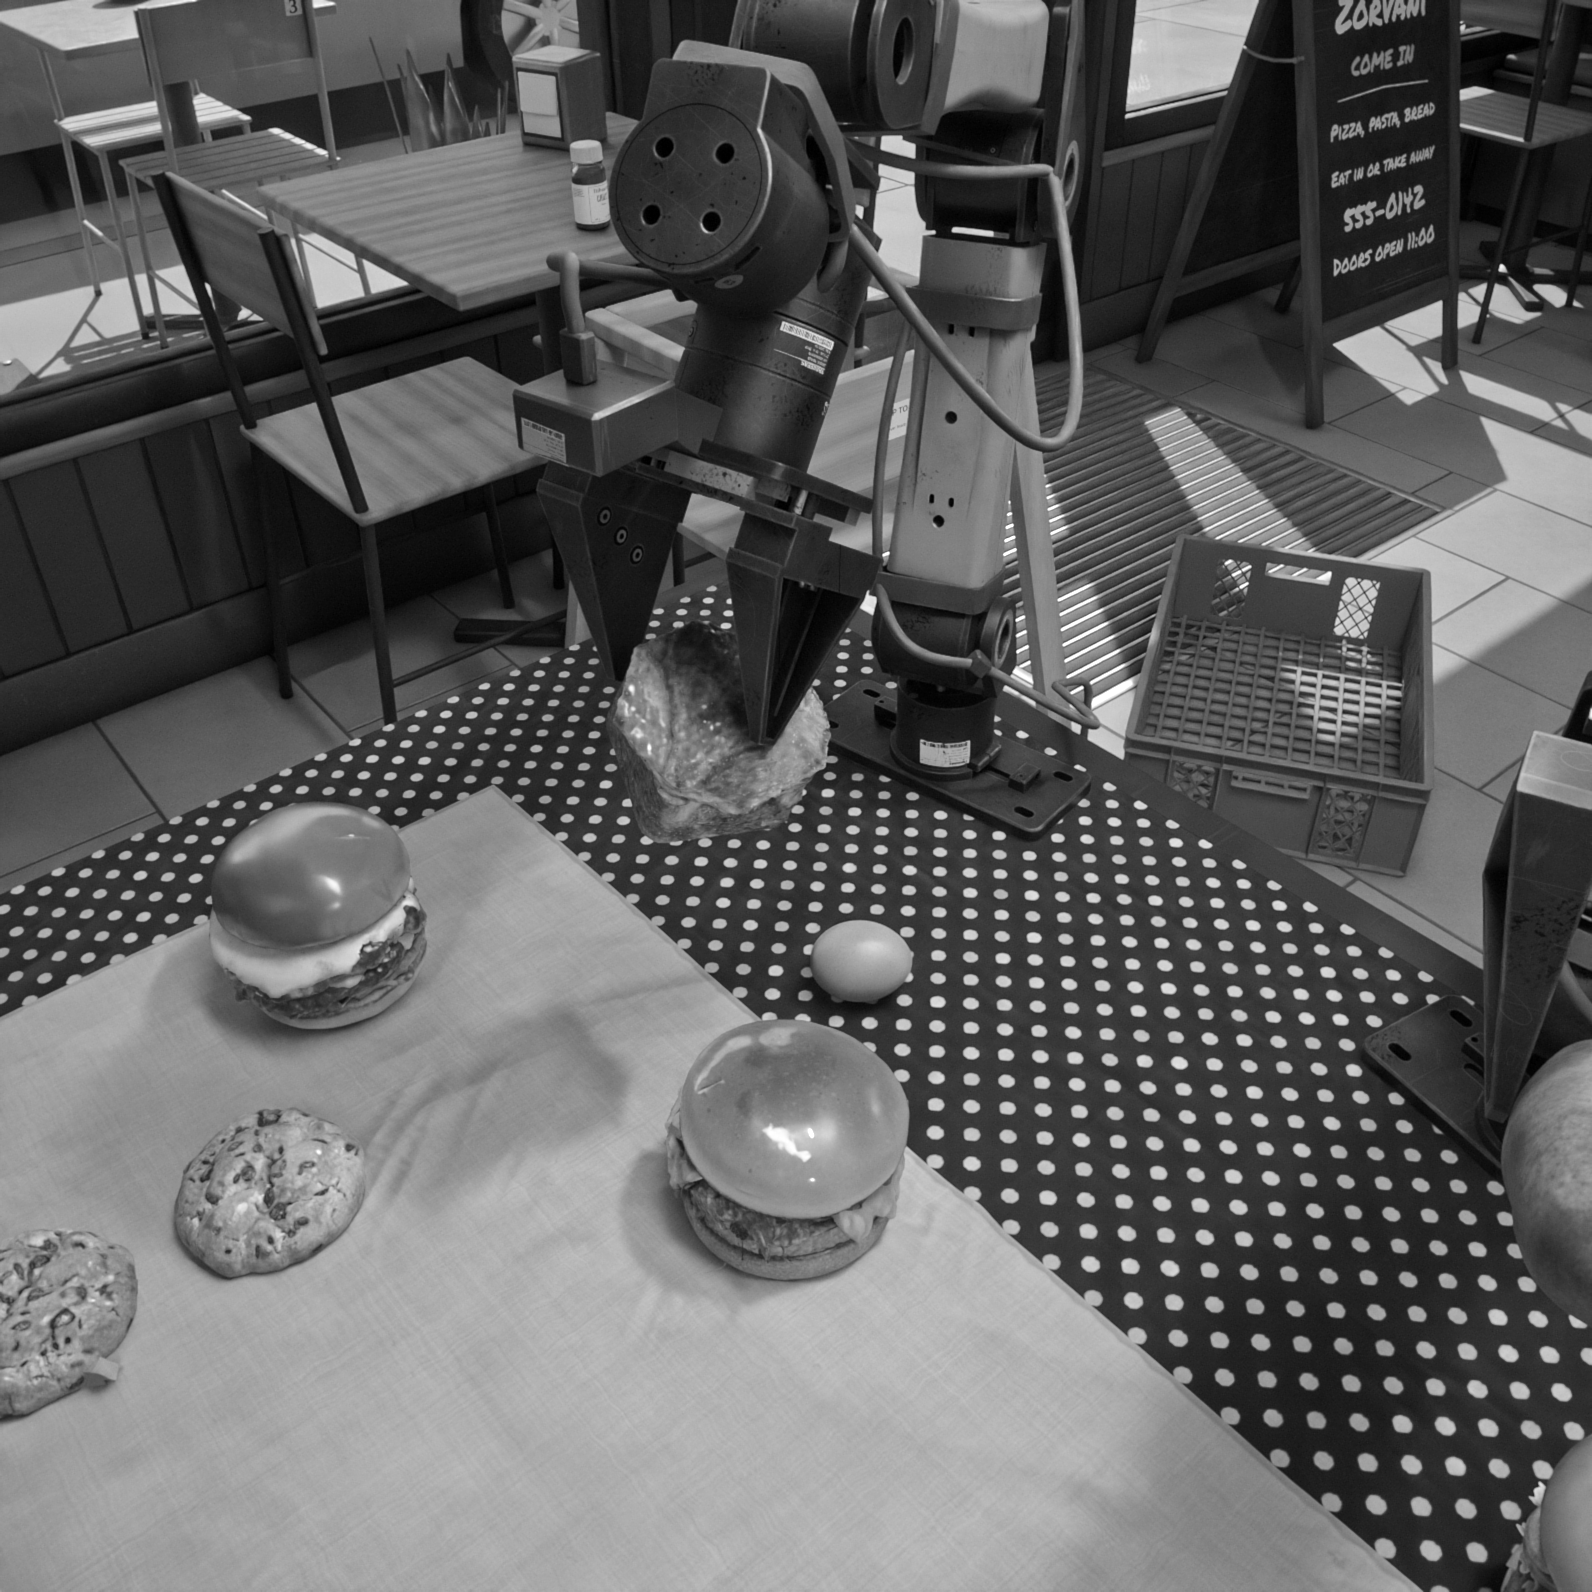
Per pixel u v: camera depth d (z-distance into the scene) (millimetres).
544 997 834
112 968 857
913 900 894
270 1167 719
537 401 514
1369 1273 685
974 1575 580
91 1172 741
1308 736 2236
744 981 843
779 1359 653
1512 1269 685
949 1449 622
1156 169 3305
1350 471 2950
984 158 755
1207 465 2980
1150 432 3104
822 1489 609
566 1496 608
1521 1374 643
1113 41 3031
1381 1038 787
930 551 872
